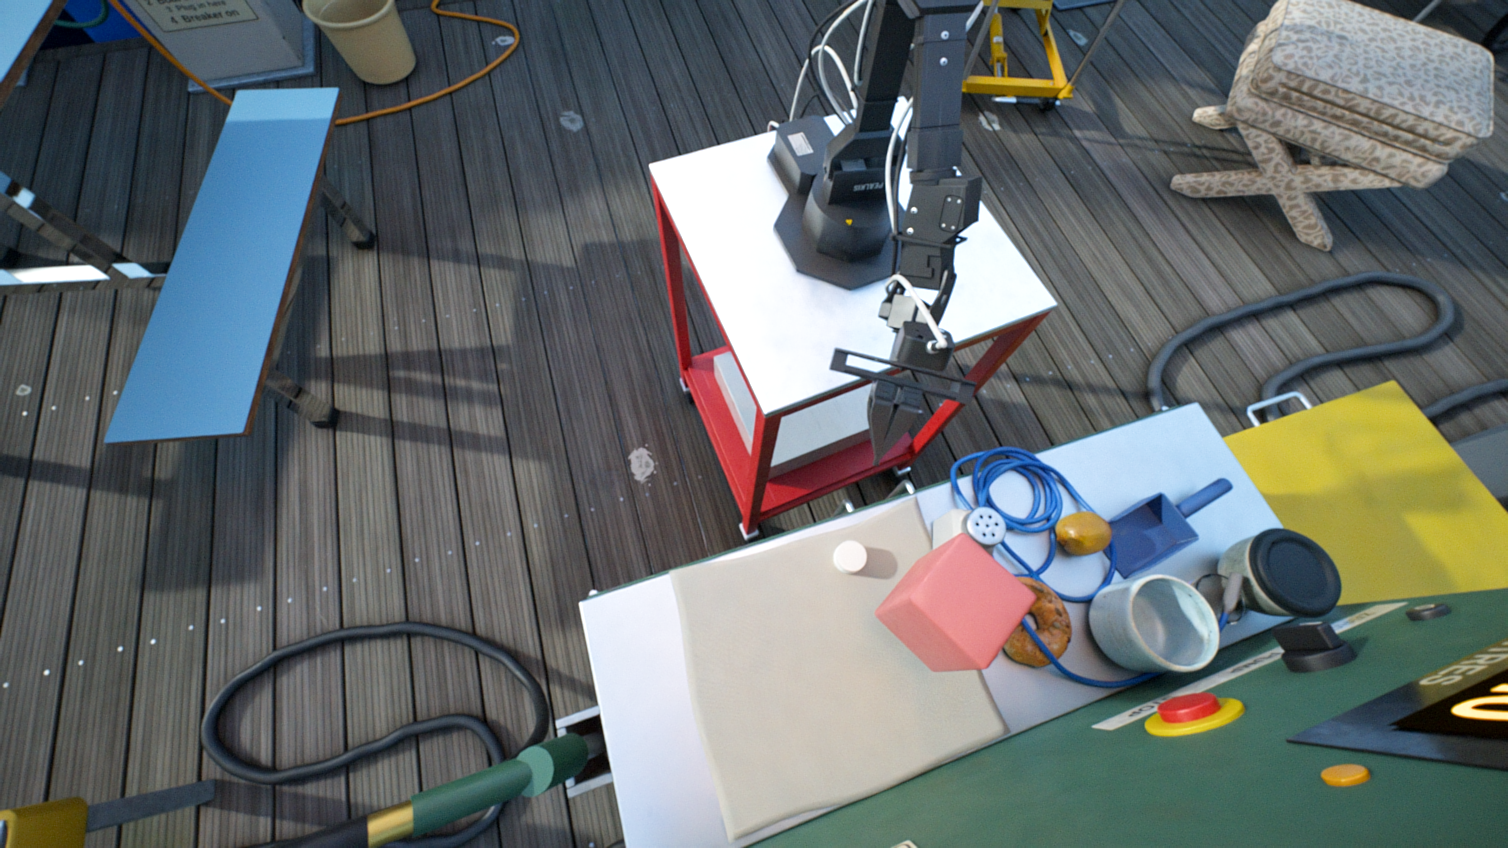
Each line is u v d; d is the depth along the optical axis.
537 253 1.934
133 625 1.418
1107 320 1.931
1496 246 2.153
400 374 1.728
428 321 1.807
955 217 0.575
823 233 0.842
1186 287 2.003
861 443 1.471
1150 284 2.001
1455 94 1.707
